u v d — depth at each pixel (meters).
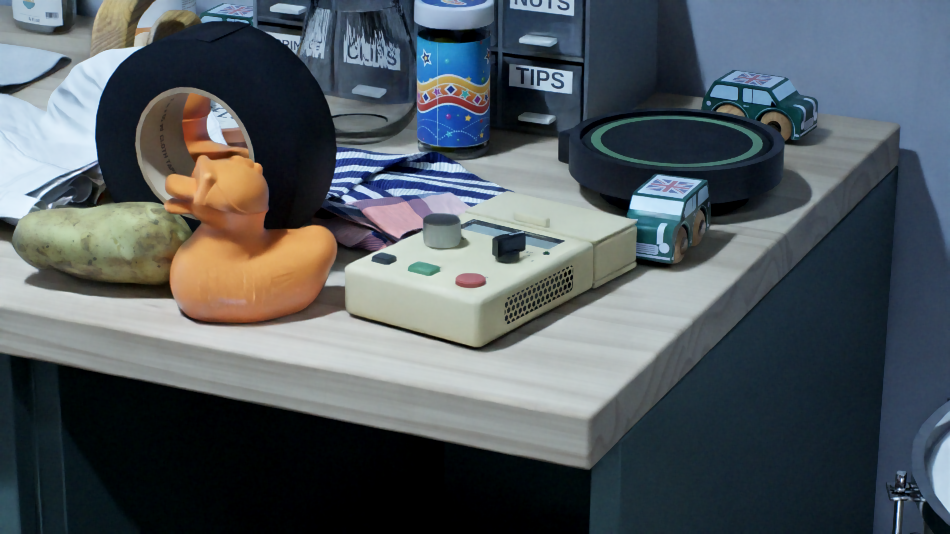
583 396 1.282
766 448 1.564
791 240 1.544
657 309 1.402
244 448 1.689
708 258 1.483
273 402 1.341
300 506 1.782
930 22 1.740
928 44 1.746
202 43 1.416
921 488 1.362
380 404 1.311
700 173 1.523
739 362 1.481
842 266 1.666
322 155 1.441
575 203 1.580
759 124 1.618
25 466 1.479
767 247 1.504
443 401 1.293
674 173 1.523
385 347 1.344
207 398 1.630
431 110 1.653
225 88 1.419
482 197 1.577
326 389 1.323
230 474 1.676
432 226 1.395
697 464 1.435
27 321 1.398
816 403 1.659
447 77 1.640
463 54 1.635
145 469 1.570
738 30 1.804
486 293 1.335
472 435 1.292
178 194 1.358
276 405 1.341
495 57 1.869
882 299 1.783
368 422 1.318
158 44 1.430
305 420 1.768
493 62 1.868
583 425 1.261
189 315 1.380
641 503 1.352
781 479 1.608
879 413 1.828
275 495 1.742
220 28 1.441
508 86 1.734
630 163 1.536
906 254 1.803
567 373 1.311
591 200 1.586
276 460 1.736
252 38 1.439
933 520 1.341
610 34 1.717
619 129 1.612
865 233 1.709
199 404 1.622
